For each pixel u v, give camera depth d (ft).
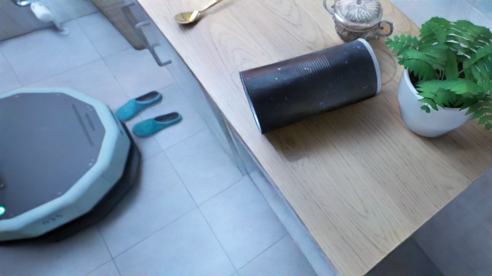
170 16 2.217
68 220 3.890
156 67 5.553
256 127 1.882
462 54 1.811
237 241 4.365
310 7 2.370
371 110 1.999
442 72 1.764
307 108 1.719
